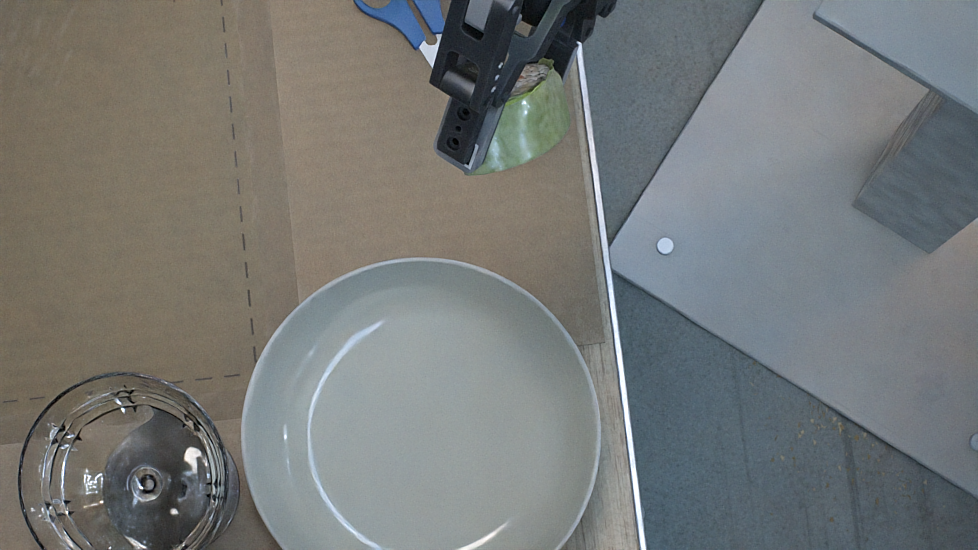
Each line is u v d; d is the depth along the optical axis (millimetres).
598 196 1008
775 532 1859
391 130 1014
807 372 1870
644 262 1894
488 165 775
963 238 1884
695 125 1914
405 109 1015
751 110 1914
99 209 1014
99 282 1007
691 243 1895
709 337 1893
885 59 1082
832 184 1899
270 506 957
